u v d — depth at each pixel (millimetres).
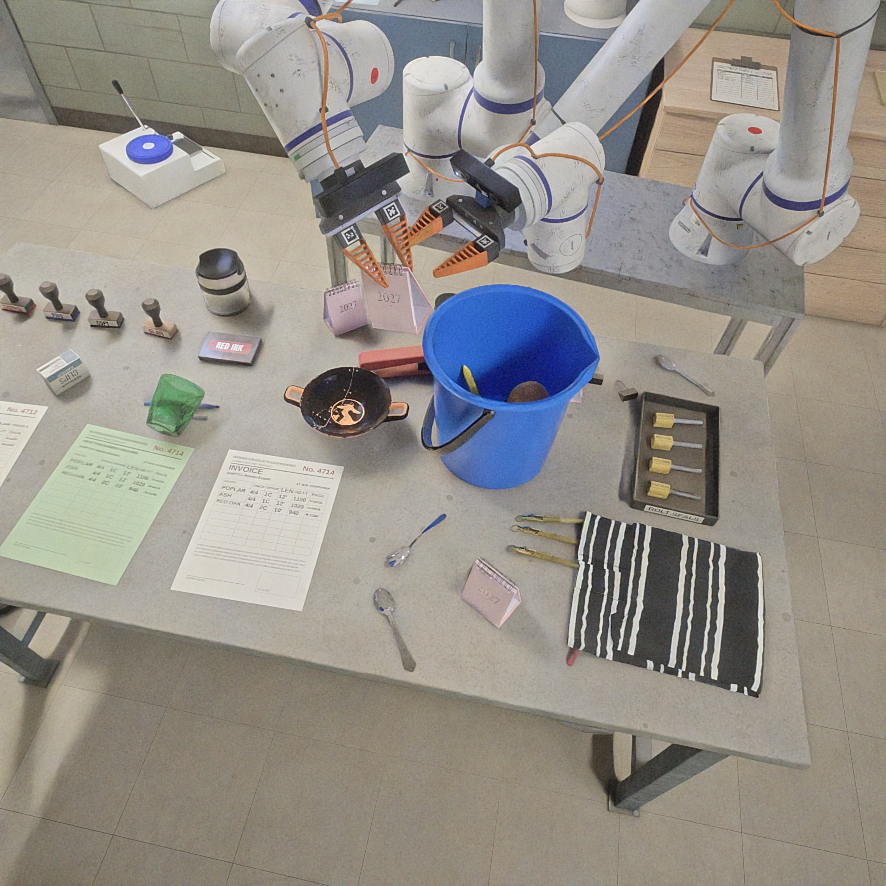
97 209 3096
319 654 1035
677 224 1672
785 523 2246
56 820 1671
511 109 1475
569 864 1655
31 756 1754
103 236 2985
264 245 2988
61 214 3065
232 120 3288
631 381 1386
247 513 1174
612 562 1137
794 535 2220
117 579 1094
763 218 1437
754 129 1482
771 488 1244
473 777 1761
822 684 1936
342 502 1194
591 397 1357
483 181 952
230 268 1403
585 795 1746
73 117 3441
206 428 1278
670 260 1653
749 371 1414
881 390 2611
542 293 1138
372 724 1829
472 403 1001
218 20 947
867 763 1816
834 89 1091
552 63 2372
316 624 1063
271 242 3002
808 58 1088
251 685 1878
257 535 1149
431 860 1650
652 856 1671
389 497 1204
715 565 1136
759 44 2538
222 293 1394
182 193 3178
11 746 1766
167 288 1500
